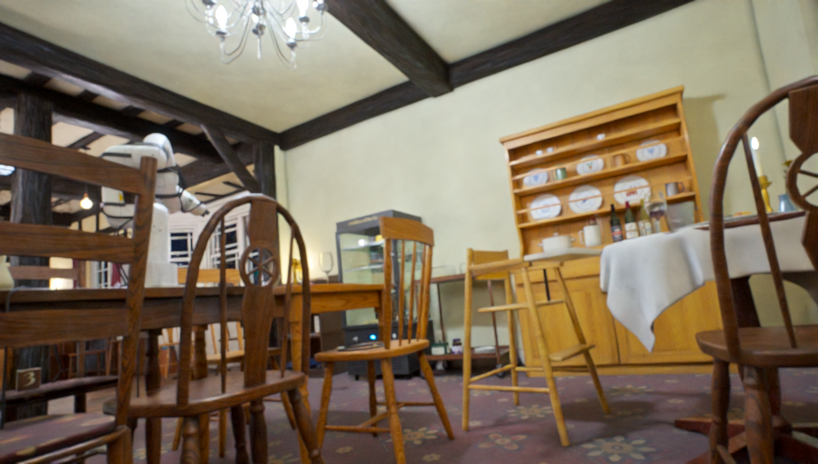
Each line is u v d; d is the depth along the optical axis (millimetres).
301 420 1141
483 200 3757
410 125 4185
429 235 1878
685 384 2314
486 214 3735
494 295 3650
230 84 3851
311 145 4822
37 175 3601
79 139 4896
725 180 787
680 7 3101
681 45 3080
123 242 799
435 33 3449
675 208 2696
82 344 1808
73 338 714
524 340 3024
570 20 3401
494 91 3774
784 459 1310
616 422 1811
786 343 814
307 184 4811
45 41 3068
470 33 3498
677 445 1493
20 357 3321
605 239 3218
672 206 2706
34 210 3544
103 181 765
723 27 2964
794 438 1263
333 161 4643
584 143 3158
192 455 879
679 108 2864
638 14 3156
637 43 3225
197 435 904
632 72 3229
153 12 2895
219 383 1128
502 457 1563
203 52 3362
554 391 1654
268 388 1027
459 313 3798
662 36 3145
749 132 2850
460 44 3636
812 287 1587
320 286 1709
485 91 3816
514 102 3676
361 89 4202
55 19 2884
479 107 3835
